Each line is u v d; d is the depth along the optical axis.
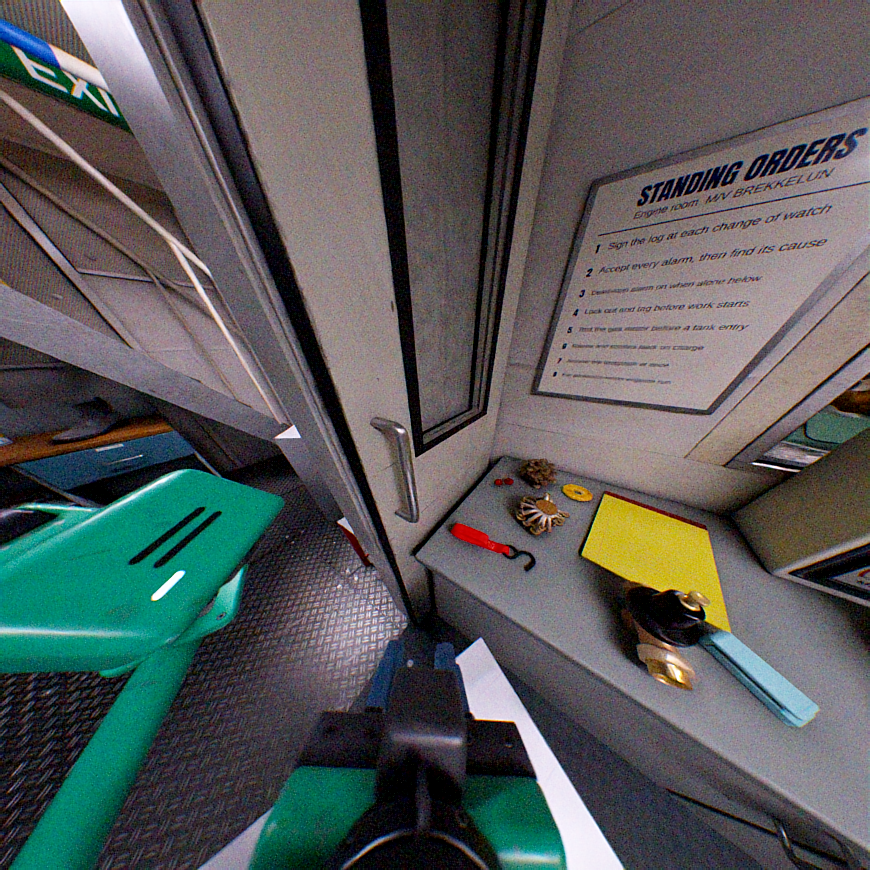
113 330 1.173
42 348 0.726
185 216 0.163
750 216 0.326
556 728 0.637
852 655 0.311
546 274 0.496
